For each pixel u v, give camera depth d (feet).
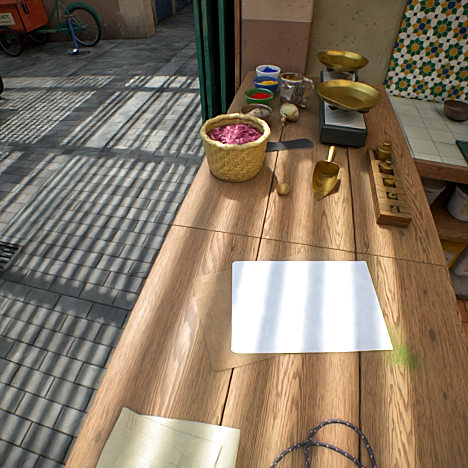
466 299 4.803
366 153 2.605
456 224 4.138
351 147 2.742
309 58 4.269
